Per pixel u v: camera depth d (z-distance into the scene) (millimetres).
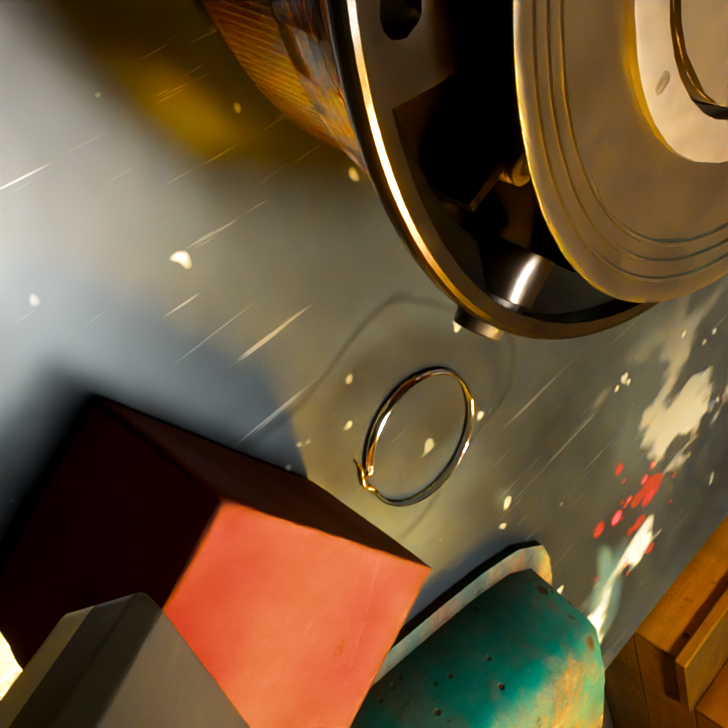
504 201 139
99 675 58
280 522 150
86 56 149
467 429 272
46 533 165
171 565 141
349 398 228
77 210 157
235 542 144
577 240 111
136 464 156
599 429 343
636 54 104
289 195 189
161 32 157
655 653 2331
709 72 117
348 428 232
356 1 82
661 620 2332
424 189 115
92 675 58
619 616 432
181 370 186
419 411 253
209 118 169
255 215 185
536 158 95
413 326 237
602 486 364
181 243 174
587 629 309
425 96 115
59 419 169
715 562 2413
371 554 175
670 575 464
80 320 165
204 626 146
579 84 98
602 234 116
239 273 187
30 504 172
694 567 2420
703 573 2398
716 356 400
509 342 274
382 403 239
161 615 65
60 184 153
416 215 103
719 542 2455
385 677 283
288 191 189
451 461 275
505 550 321
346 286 212
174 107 163
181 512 144
